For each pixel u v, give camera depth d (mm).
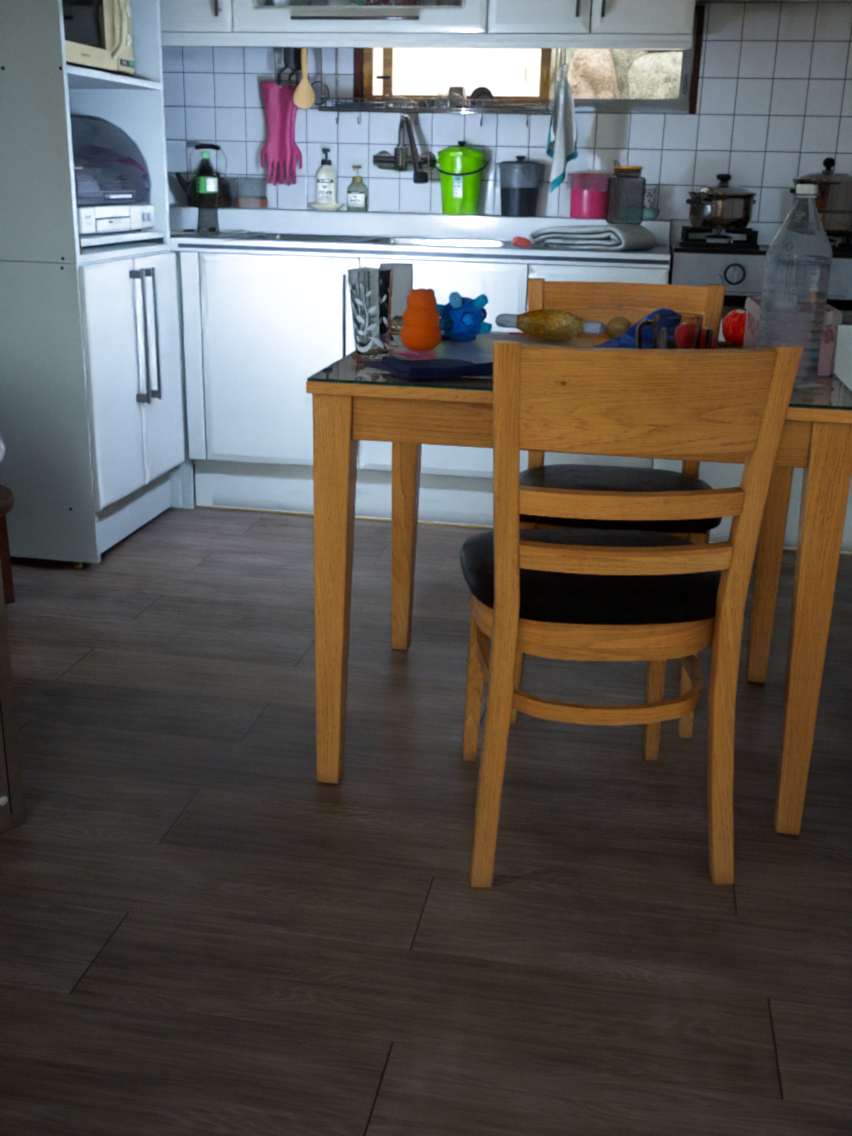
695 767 2208
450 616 2934
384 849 1916
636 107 3738
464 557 1948
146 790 2080
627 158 3785
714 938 1711
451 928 1720
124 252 3206
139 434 3348
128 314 3215
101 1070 1434
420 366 1891
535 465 2577
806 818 2040
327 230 3879
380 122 3887
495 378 1563
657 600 1748
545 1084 1428
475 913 1756
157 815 2001
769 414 1606
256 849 1908
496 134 3834
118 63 3169
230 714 2378
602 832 1981
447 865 1876
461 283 3410
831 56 3591
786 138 3683
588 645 1749
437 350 2197
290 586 3119
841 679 2616
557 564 1669
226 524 3650
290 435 3647
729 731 1789
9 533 3215
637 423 1572
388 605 2998
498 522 1654
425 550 3443
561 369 1545
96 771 2142
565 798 2087
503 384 1566
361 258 3445
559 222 3739
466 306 2273
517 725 2360
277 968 1624
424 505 3688
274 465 3737
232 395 3641
